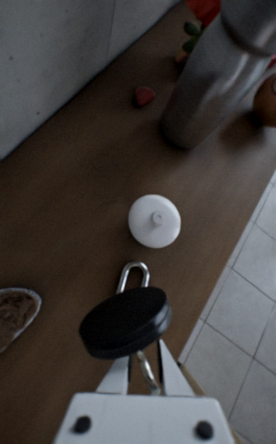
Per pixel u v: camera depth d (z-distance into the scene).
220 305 1.154
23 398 0.214
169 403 0.089
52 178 0.267
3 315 0.213
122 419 0.082
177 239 0.292
